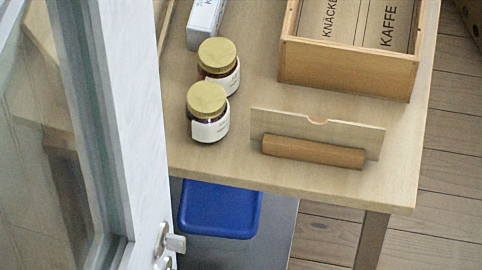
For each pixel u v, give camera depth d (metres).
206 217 2.404
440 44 3.001
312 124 1.761
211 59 1.810
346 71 1.840
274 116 1.762
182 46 1.939
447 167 2.813
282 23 1.965
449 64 2.969
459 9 3.044
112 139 1.120
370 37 1.944
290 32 1.874
